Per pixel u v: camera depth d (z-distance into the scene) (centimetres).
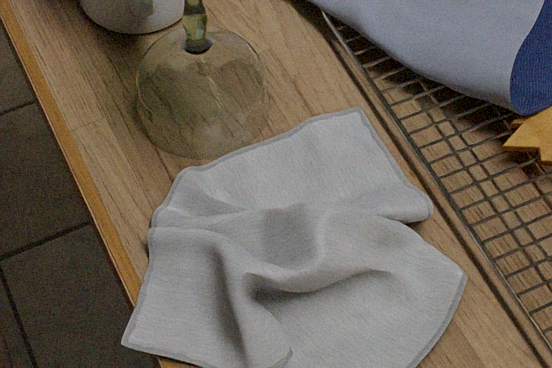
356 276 52.9
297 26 65.8
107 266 158.9
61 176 169.5
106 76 63.1
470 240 55.7
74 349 150.2
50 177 169.4
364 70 61.3
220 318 52.0
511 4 62.7
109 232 56.0
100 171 58.6
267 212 53.8
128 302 55.2
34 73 63.2
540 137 57.2
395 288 52.8
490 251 55.3
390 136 60.2
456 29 59.5
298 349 51.6
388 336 51.9
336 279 50.7
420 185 58.0
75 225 163.6
